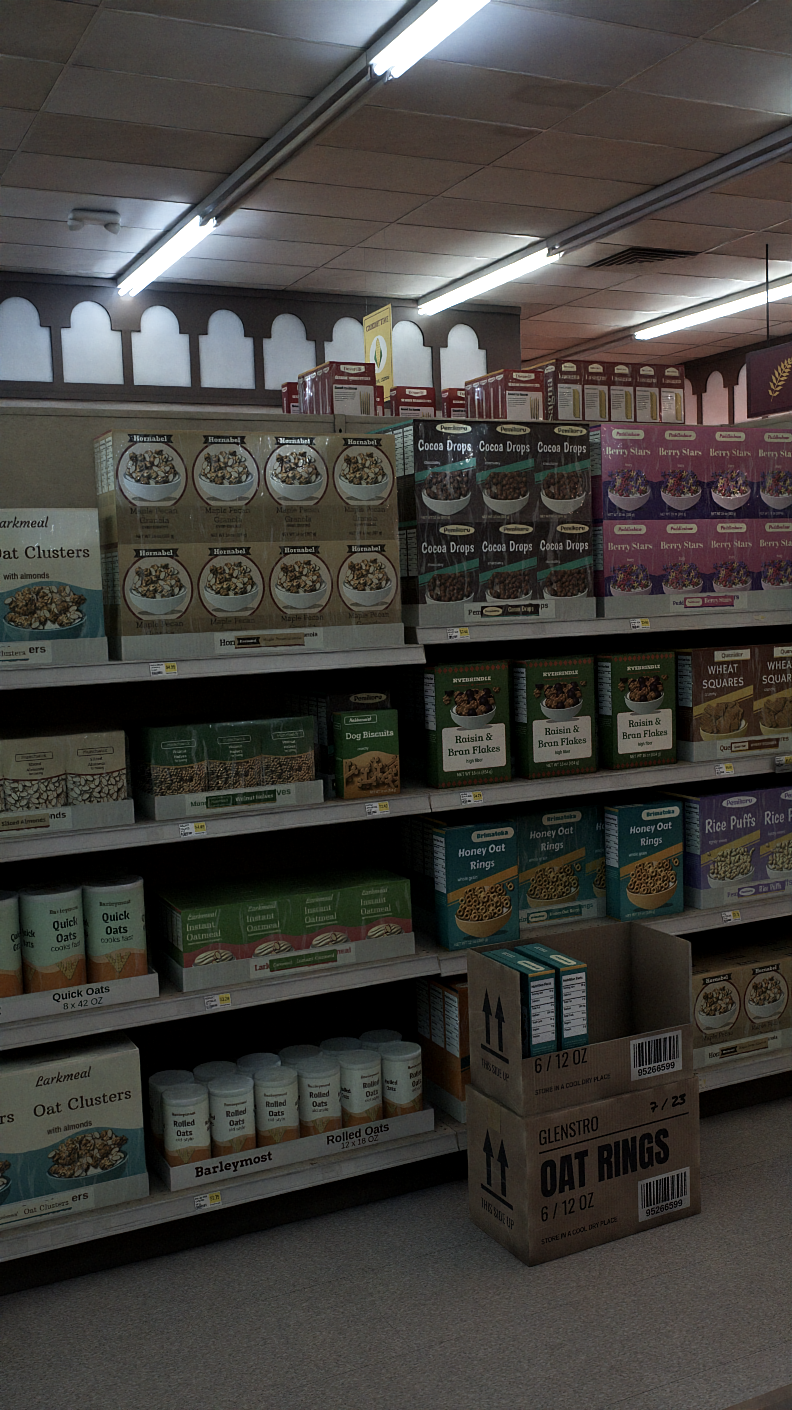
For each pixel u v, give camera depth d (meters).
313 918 2.964
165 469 2.776
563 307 11.287
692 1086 2.894
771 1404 0.940
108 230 8.043
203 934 2.856
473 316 10.994
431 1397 2.298
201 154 7.042
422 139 6.925
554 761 3.233
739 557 3.495
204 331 10.015
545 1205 2.730
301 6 5.306
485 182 7.709
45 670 2.654
